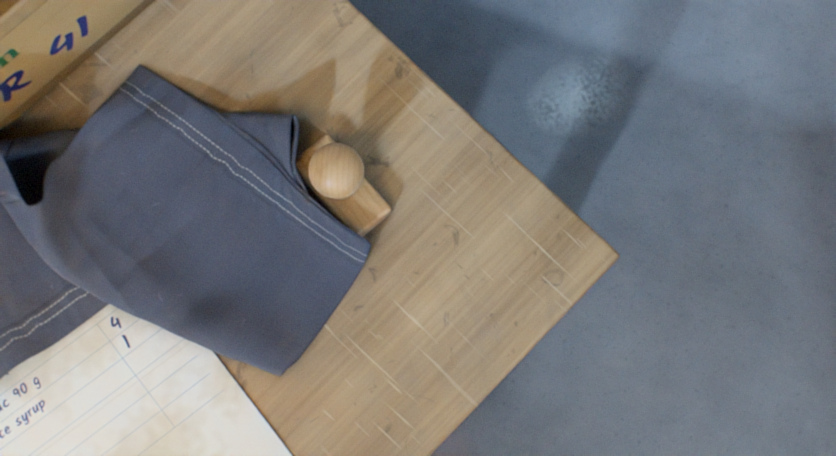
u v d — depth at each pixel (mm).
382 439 850
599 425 1723
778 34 1802
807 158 1776
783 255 1757
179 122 869
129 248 859
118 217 864
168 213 865
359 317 861
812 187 1770
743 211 1766
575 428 1723
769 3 1809
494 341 859
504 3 1810
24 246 865
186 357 855
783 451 1718
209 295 857
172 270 858
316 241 859
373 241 869
